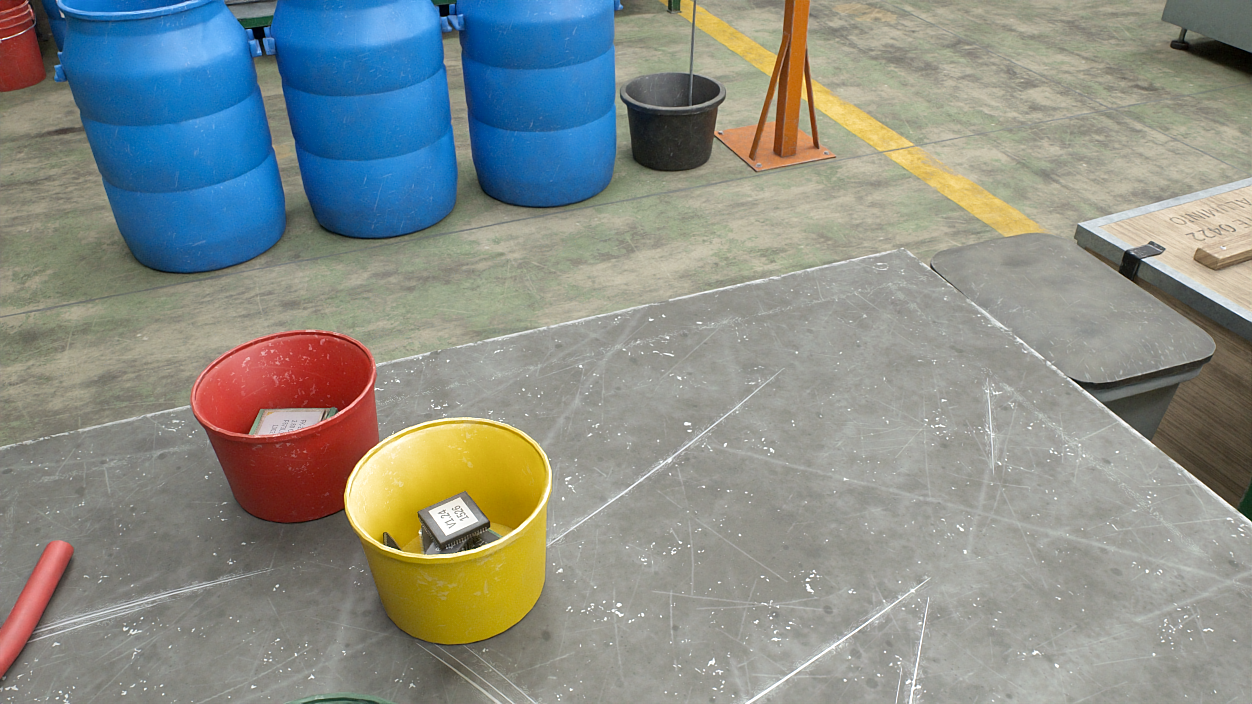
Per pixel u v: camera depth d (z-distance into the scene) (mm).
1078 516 479
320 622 433
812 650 417
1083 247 1603
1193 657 411
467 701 400
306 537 475
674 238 2523
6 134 3140
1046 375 571
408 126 2392
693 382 570
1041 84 3356
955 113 3162
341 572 457
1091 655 413
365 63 2267
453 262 2441
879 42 3734
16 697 404
